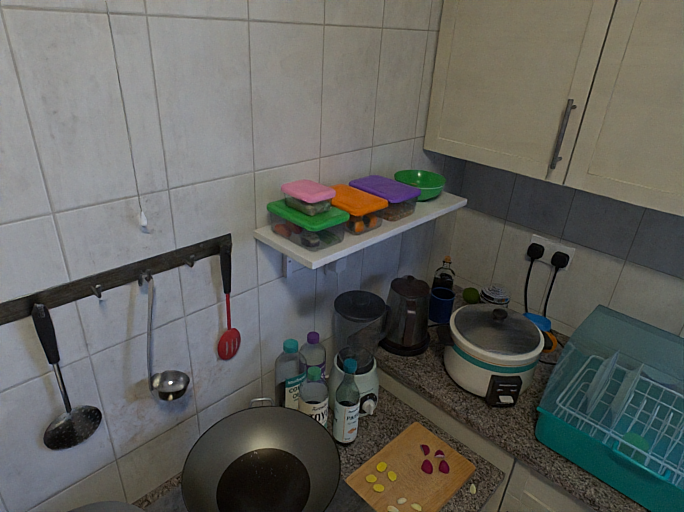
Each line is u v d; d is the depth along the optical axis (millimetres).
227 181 964
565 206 1476
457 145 1349
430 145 1415
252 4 862
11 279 734
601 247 1435
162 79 793
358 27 1073
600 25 1011
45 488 914
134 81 761
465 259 1811
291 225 1049
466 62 1263
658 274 1344
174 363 1037
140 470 1078
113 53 724
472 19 1216
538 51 1124
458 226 1789
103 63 719
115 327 898
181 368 1057
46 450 886
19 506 887
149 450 1076
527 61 1149
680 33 925
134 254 872
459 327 1290
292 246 996
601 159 1095
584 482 1076
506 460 1214
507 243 1660
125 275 869
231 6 834
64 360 847
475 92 1270
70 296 808
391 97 1249
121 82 747
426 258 1732
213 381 1147
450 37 1266
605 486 1070
